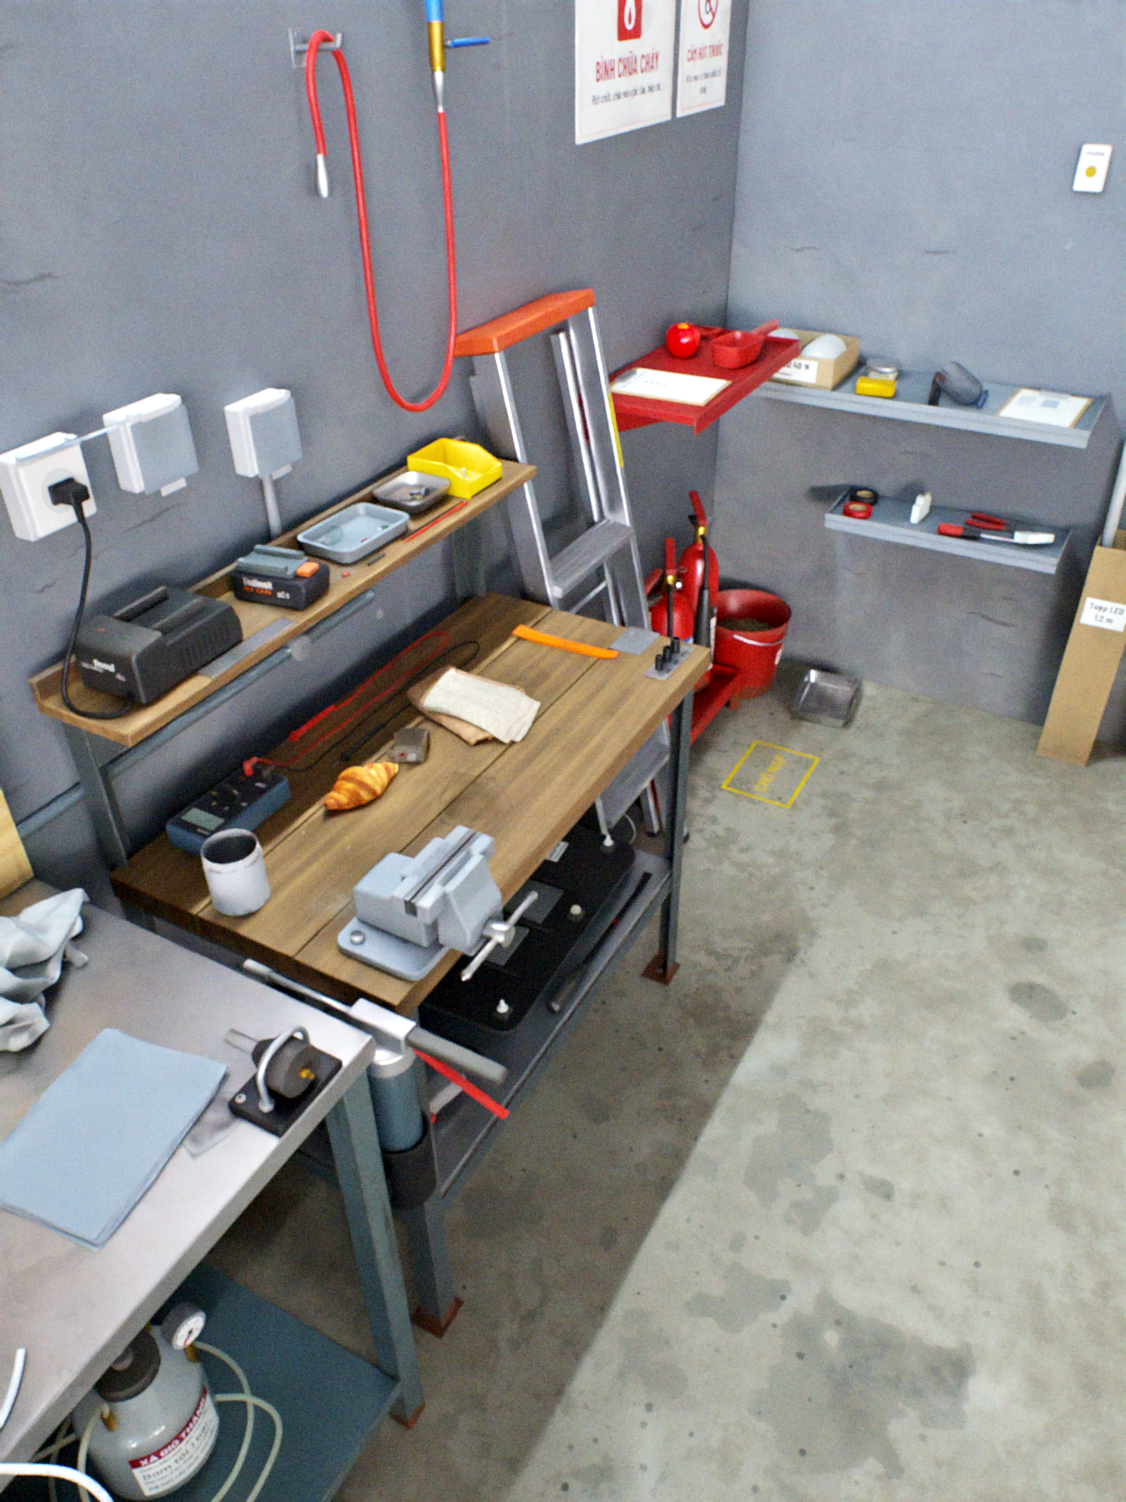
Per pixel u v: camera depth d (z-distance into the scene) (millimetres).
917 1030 2303
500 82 1878
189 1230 1036
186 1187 1072
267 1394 1585
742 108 2733
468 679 1840
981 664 3183
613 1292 1861
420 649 1988
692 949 2494
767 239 2864
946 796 2933
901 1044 2274
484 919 1343
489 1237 1942
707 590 2937
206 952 1840
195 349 1470
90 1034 1224
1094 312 2594
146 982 1285
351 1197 1352
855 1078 2207
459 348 1944
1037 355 2699
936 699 3309
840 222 2759
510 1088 1818
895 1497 1612
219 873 1403
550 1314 1832
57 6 1181
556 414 2361
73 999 1265
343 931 1400
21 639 1361
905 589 3177
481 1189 2017
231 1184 1074
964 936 2520
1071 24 2341
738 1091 2184
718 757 3082
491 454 2058
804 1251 1916
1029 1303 1840
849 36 2546
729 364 2543
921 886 2654
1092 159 2426
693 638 3066
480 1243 1933
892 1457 1655
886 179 2660
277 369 1611
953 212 2628
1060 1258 1902
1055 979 2413
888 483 3041
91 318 1321
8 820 1372
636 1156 2069
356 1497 1618
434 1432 1688
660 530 3041
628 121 2274
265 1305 1689
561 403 2366
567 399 2255
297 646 1782
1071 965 2446
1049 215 2537
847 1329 1808
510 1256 1913
